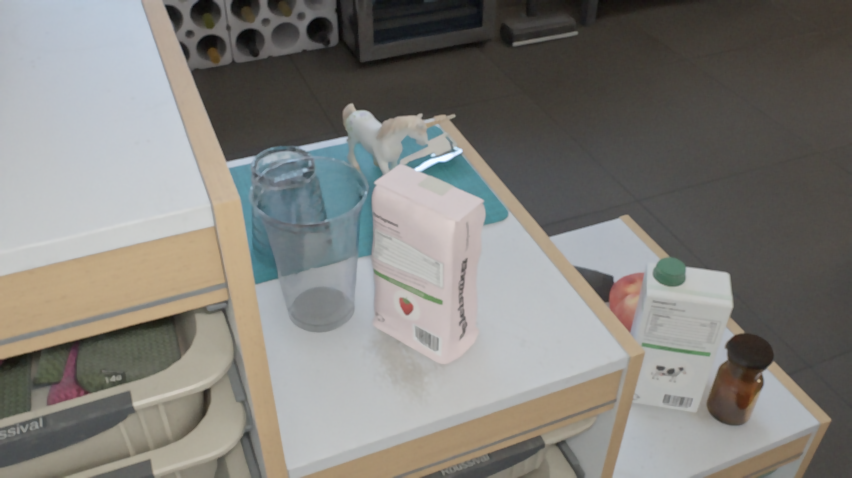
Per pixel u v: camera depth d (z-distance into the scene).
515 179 2.109
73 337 0.467
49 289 0.442
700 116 2.367
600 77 2.552
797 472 1.023
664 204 2.026
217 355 0.549
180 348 0.680
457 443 0.687
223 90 2.476
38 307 0.446
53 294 0.445
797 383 1.568
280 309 0.750
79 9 0.655
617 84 2.517
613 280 1.122
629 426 0.959
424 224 0.618
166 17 0.641
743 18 2.917
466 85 2.506
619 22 2.879
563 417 0.729
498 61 2.634
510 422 0.700
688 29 2.838
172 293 0.477
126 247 0.446
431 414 0.655
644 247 1.221
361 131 0.869
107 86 0.553
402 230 0.637
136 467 0.562
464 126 2.315
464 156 0.955
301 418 0.652
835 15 2.948
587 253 1.209
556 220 1.973
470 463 0.717
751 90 2.493
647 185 2.090
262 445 0.582
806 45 2.747
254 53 2.547
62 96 0.542
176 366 0.541
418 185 0.643
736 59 2.658
